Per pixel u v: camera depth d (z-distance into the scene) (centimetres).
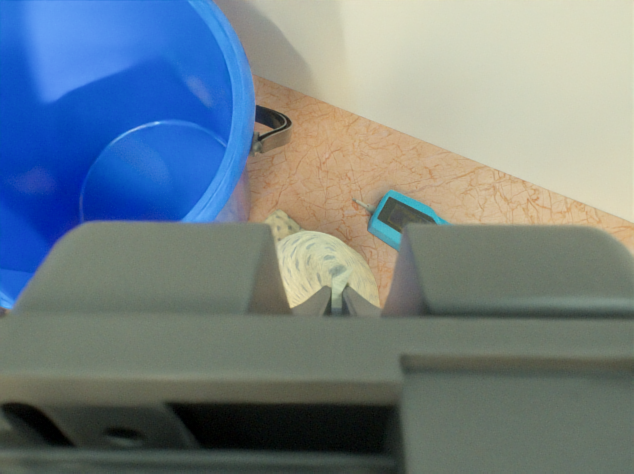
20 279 31.3
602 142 46.4
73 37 41.3
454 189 59.8
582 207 60.5
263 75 60.5
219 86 42.4
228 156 31.2
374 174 59.5
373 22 42.4
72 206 54.0
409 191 59.4
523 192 60.4
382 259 57.4
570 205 60.4
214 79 42.3
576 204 60.5
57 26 39.5
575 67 38.1
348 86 54.9
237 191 41.3
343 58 49.7
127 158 57.1
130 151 57.3
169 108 55.3
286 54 53.4
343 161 59.6
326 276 15.7
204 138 58.3
